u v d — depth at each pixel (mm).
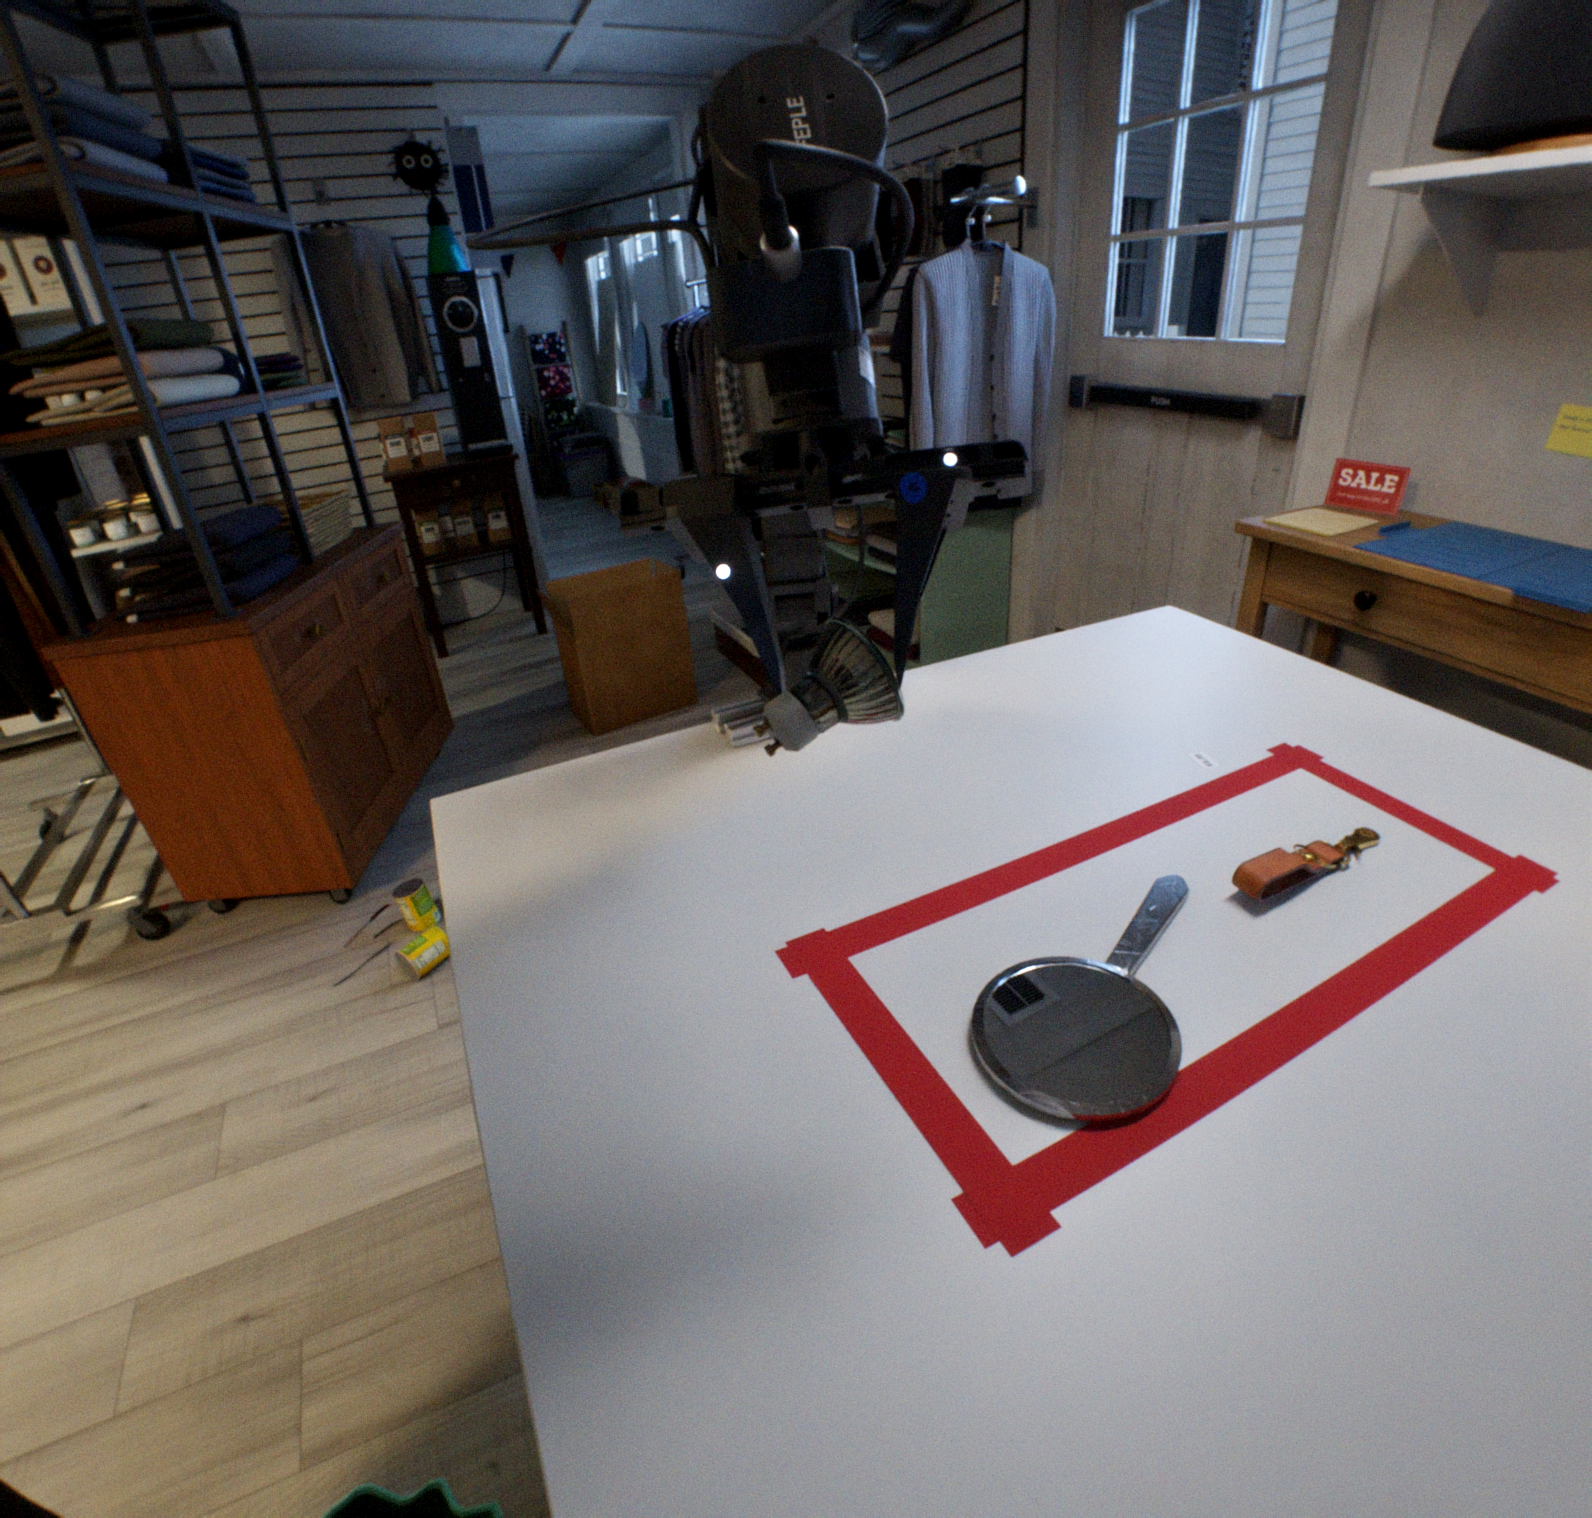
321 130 2671
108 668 1491
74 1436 902
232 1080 1423
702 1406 305
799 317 230
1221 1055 441
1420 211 1269
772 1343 326
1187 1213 363
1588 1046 417
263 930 1816
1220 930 531
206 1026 1547
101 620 1584
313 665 1723
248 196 1636
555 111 2995
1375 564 1178
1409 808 638
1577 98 841
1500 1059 417
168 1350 999
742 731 793
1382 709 797
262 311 2843
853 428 299
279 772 1651
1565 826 600
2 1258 1110
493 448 3058
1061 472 2378
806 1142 415
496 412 3117
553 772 779
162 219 1437
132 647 1464
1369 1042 438
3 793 2533
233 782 1652
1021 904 572
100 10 1453
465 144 2793
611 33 2566
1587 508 1188
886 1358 318
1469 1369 289
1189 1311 323
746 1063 464
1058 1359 312
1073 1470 277
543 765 2447
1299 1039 445
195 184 1413
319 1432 916
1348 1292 321
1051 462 2359
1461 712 1472
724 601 3705
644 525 328
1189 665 915
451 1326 1035
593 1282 353
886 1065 457
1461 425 1324
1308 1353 303
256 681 1541
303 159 2687
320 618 1774
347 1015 1567
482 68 2799
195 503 3018
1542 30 840
